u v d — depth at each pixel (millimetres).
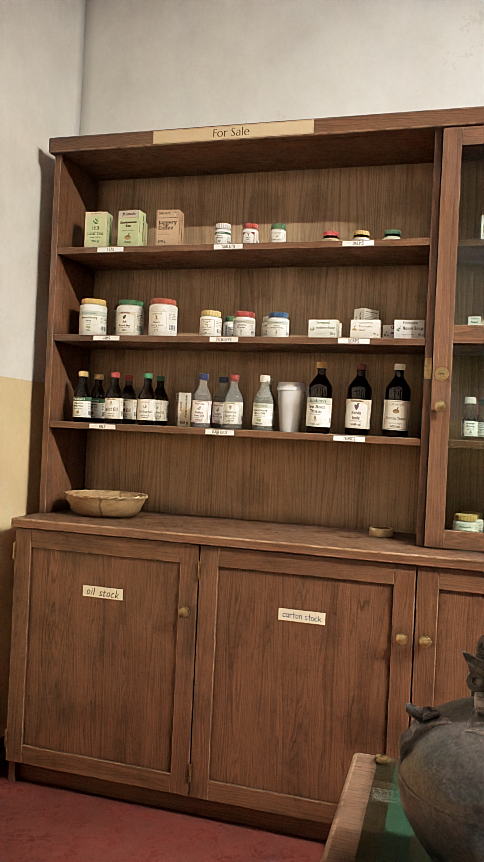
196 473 2495
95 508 2297
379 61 2352
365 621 1955
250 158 2323
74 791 2224
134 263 2461
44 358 2492
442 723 578
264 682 2030
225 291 2474
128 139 2276
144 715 2130
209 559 2071
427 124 2024
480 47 2266
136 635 2139
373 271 2336
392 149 2194
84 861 1876
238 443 2455
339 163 2330
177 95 2546
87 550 2178
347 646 1967
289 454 2406
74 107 2608
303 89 2421
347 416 2195
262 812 2070
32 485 2456
